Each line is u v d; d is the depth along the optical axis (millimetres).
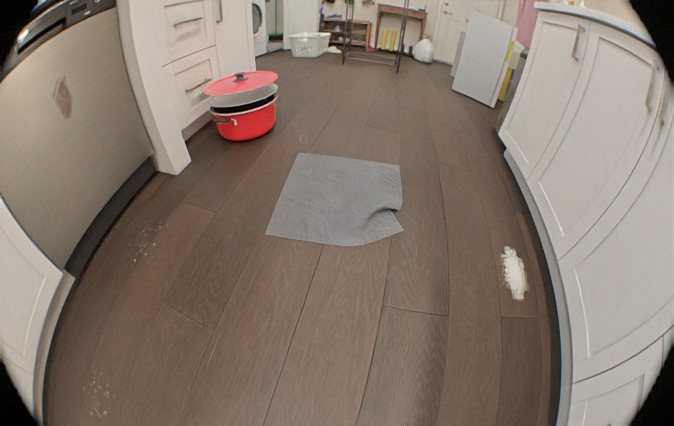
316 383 385
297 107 1195
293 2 2114
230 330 443
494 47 1259
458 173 875
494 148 1087
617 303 177
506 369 373
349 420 331
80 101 299
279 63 2012
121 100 463
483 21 1159
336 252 602
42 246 239
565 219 460
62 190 315
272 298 507
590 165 348
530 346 400
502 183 865
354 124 1080
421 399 357
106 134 450
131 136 563
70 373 198
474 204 756
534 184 652
